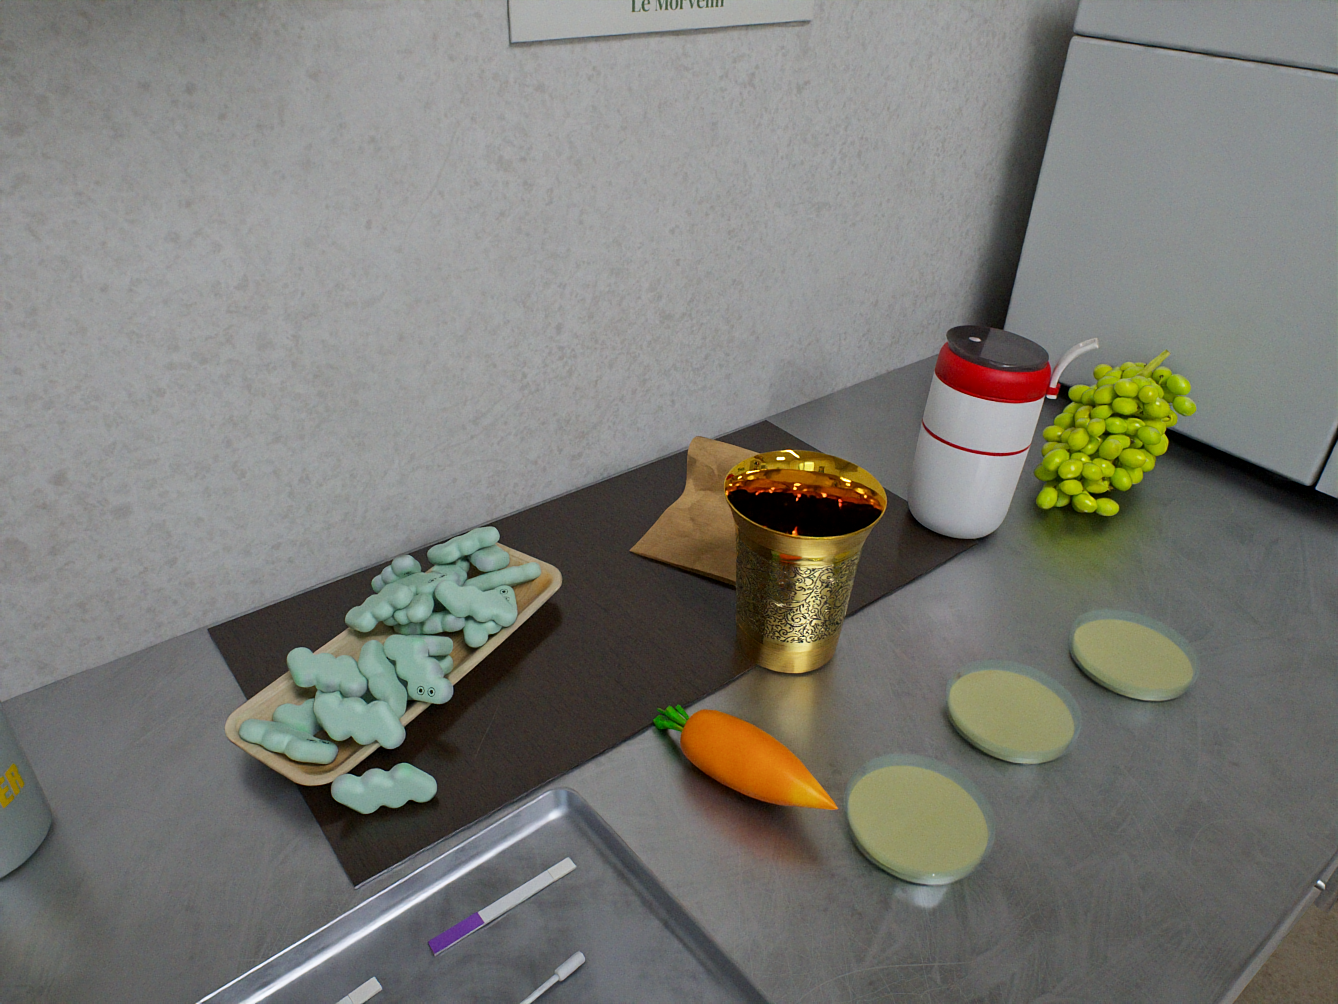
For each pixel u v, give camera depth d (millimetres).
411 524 820
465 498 844
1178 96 907
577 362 855
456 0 650
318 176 645
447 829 584
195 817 590
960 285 1175
